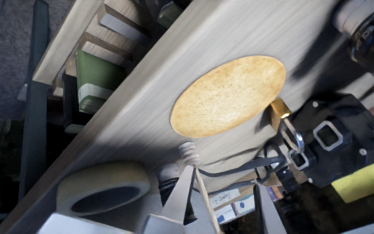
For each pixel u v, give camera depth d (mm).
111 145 200
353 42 147
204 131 236
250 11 128
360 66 245
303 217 1982
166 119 196
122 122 176
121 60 515
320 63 208
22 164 427
